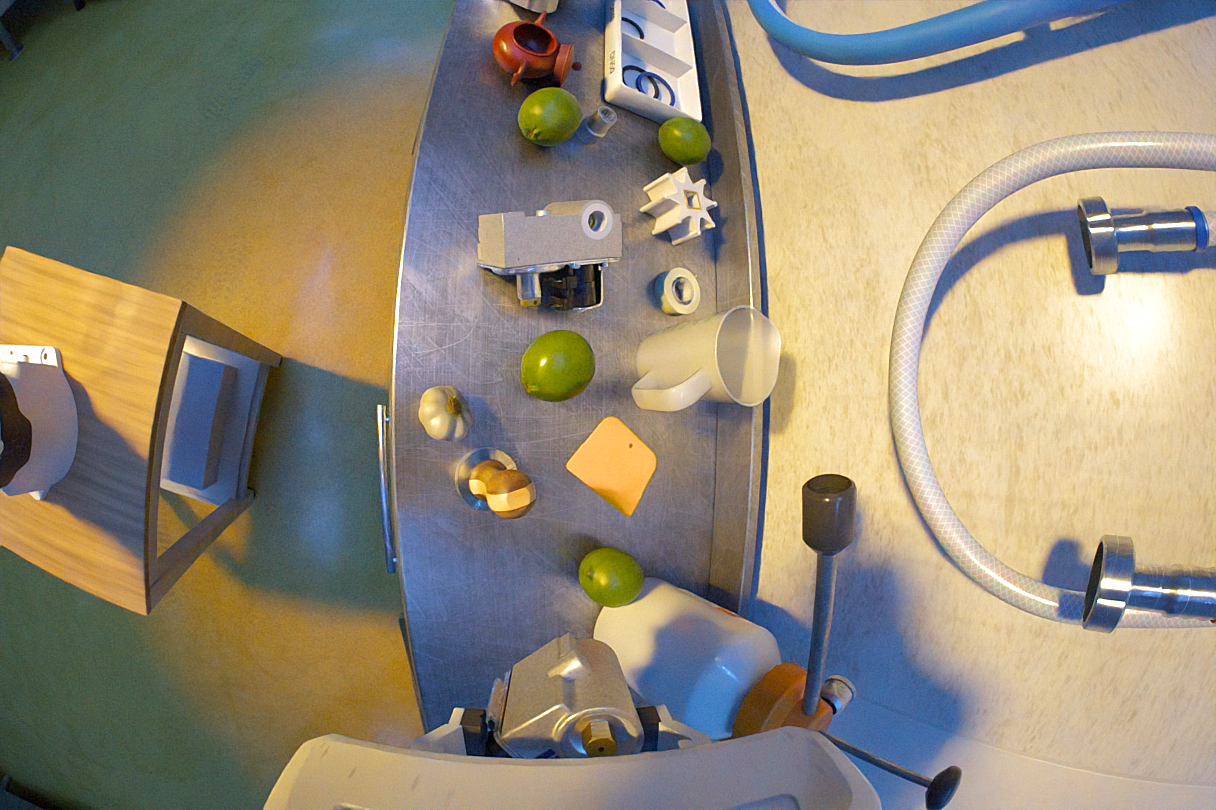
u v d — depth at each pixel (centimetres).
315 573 91.5
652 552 48.0
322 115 86.6
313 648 89.0
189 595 70.2
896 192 35.9
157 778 46.0
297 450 90.4
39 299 17.2
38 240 36.3
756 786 9.6
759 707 26.4
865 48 27.7
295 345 89.7
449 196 35.1
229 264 78.0
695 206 45.7
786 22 34.2
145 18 38.3
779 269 51.2
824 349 46.0
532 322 40.0
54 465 18.5
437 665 34.7
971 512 30.1
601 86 43.4
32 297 16.3
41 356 18.0
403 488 33.8
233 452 70.4
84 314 22.3
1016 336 26.4
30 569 34.3
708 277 52.2
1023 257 24.8
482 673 37.1
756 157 52.7
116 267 57.4
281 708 80.6
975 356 30.3
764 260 53.3
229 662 74.1
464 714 15.3
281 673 82.6
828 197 43.7
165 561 34.9
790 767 10.2
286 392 88.8
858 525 41.5
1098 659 14.6
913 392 29.1
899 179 35.2
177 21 47.9
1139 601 8.7
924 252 25.8
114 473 25.5
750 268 47.8
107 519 24.4
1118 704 10.6
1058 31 12.6
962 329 31.4
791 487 50.0
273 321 86.1
